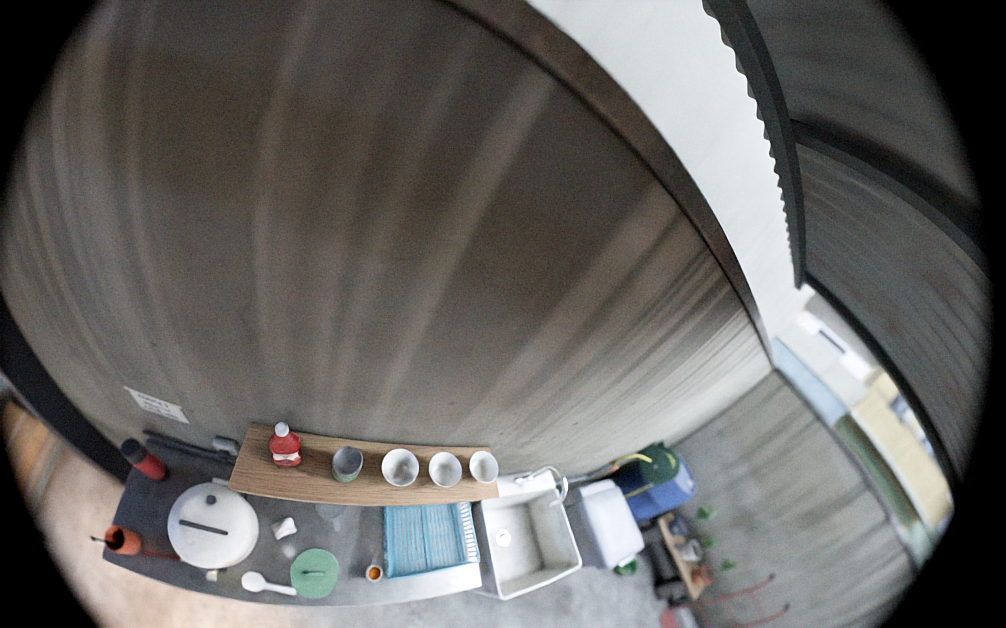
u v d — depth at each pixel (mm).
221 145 196
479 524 1056
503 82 239
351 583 609
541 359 602
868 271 323
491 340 517
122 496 306
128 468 584
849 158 192
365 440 707
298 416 563
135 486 365
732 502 1714
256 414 527
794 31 134
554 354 601
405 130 253
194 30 103
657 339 682
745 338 929
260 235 280
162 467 461
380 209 306
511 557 1143
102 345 265
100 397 341
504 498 1229
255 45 146
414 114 244
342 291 369
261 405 507
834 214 353
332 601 528
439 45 202
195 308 310
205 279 288
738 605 1116
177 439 548
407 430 707
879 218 208
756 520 1440
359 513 828
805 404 1456
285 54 165
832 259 479
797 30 129
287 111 203
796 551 987
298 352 427
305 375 470
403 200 306
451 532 934
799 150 325
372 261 350
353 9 157
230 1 102
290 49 163
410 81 220
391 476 654
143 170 164
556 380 688
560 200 352
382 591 635
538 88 249
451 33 195
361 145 252
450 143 274
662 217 405
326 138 235
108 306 233
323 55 179
